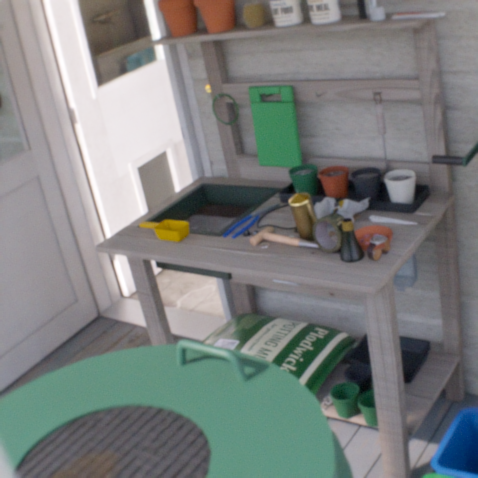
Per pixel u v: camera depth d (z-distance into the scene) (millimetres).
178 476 726
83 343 3590
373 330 2046
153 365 924
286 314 3047
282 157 2530
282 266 2042
